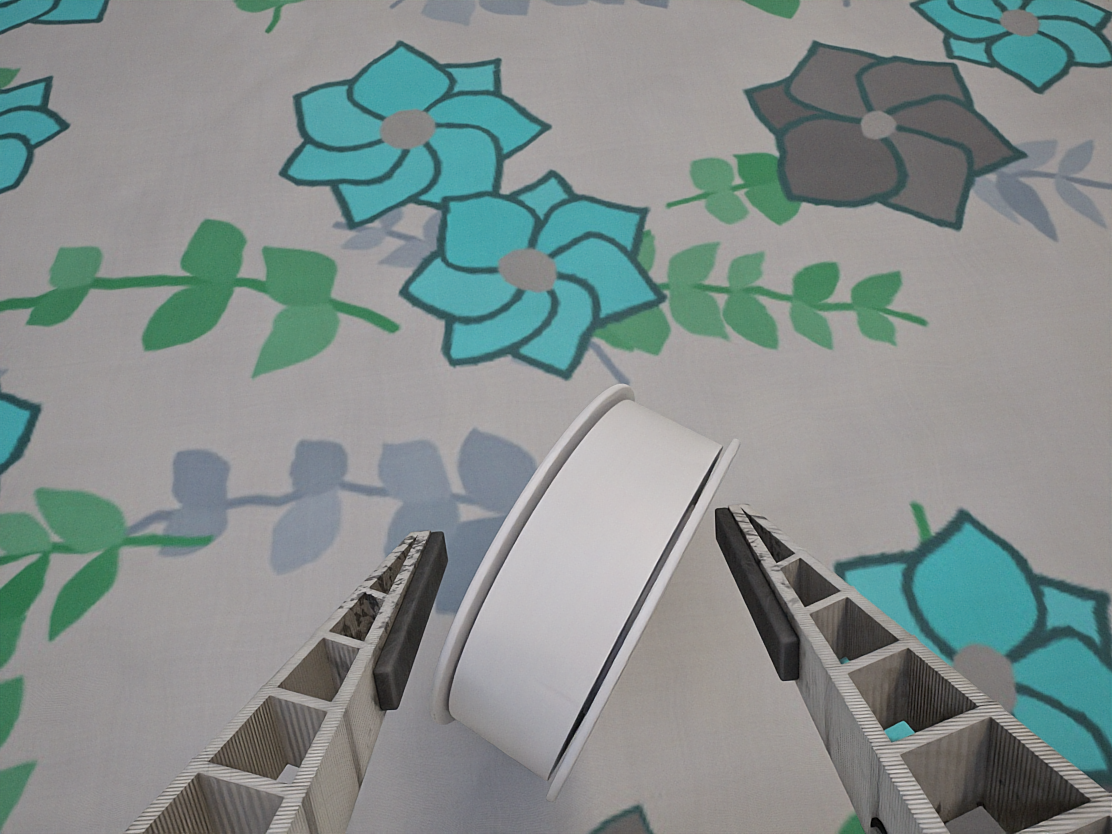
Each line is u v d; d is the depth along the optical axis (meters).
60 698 0.153
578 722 0.093
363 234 0.213
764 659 0.154
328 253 0.209
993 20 0.253
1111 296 0.196
